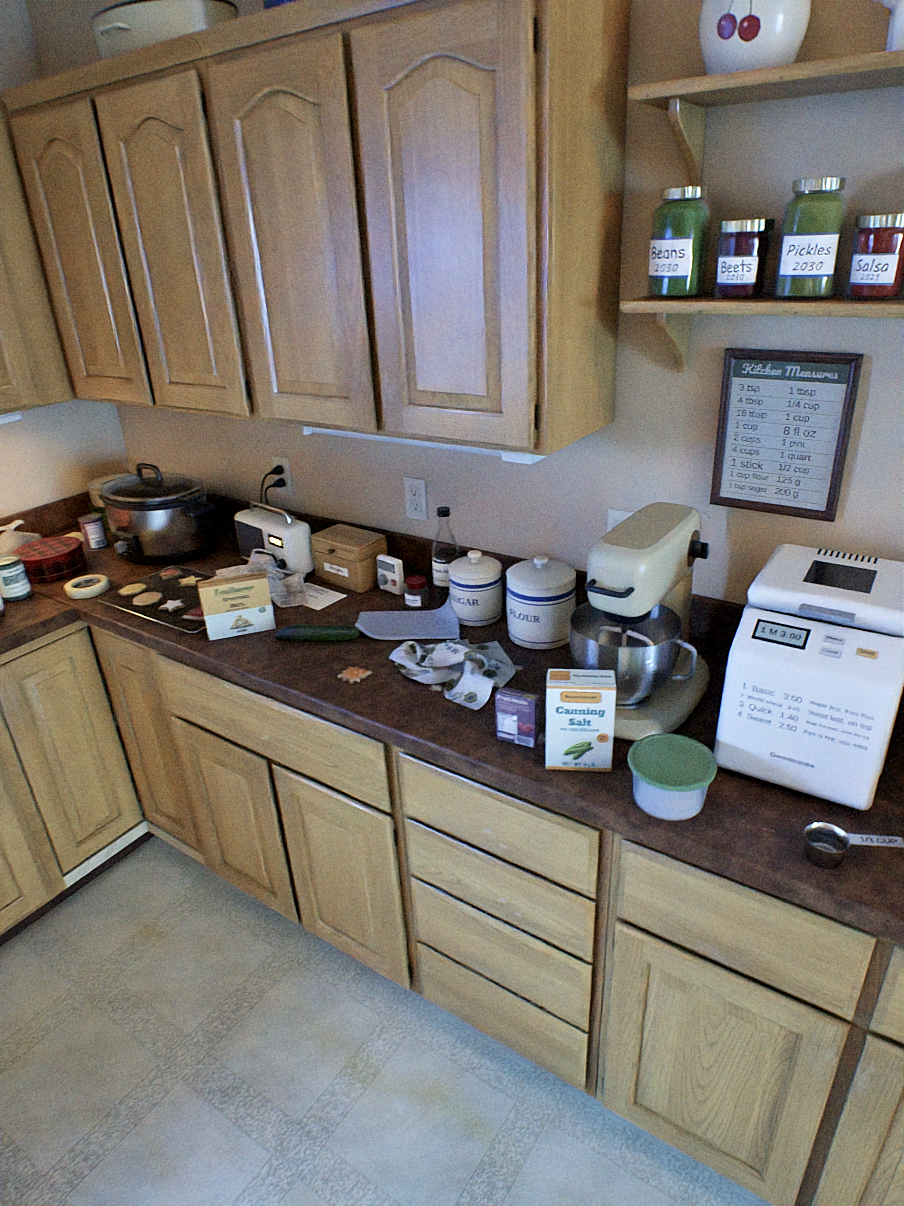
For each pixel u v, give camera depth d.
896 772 1.238
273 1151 1.593
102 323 1.943
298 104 1.371
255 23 1.350
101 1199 1.519
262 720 1.685
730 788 1.223
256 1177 1.548
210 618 1.746
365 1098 1.688
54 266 1.965
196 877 2.315
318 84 1.323
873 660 1.095
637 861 1.210
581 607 1.425
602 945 1.367
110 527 2.257
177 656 1.766
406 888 1.658
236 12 1.636
